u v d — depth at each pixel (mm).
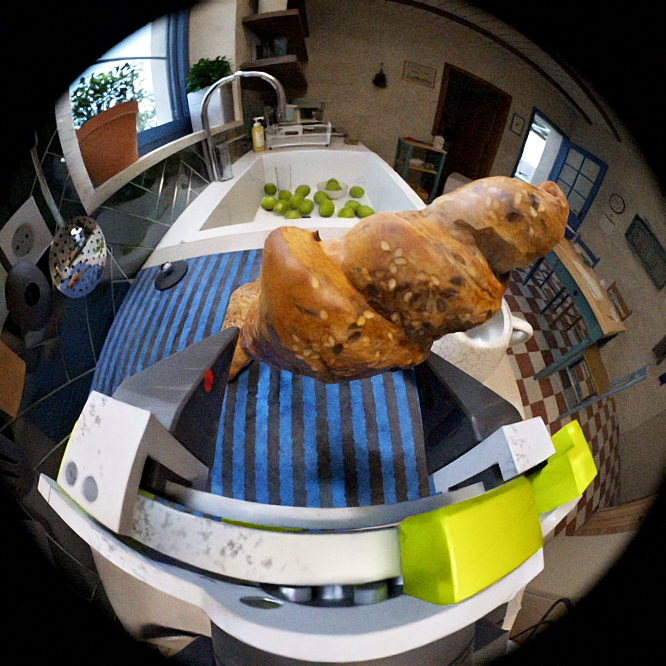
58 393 112
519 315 1478
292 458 174
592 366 716
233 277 286
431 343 67
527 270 1885
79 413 146
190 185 421
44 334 94
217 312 253
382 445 183
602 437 780
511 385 217
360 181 888
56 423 95
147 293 272
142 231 289
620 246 715
